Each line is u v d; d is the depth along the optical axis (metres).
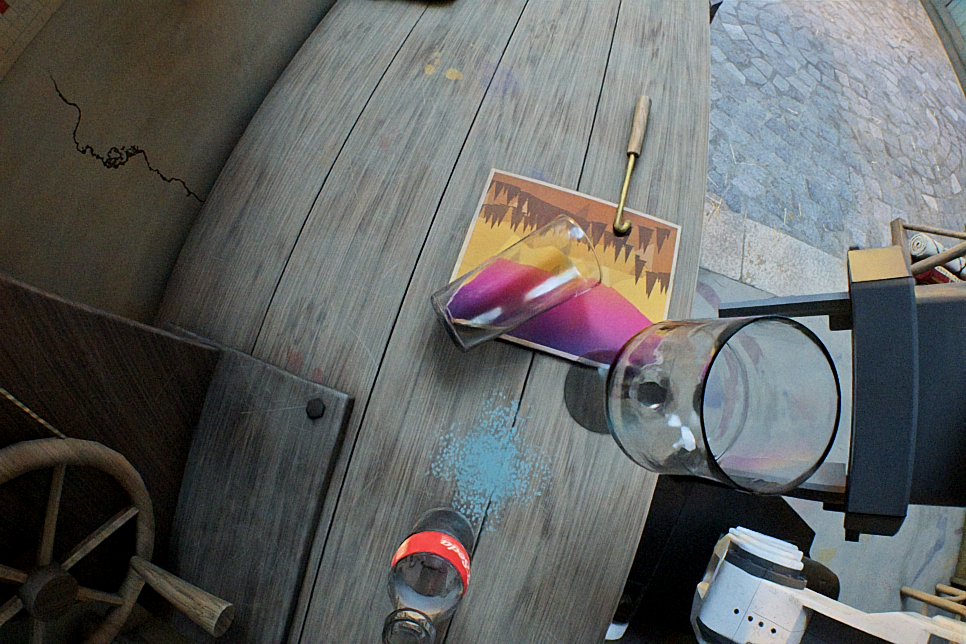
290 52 0.445
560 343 0.347
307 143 0.406
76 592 0.152
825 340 1.154
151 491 0.260
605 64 0.432
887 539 0.972
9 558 0.128
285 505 0.298
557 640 0.289
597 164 0.395
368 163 0.397
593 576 0.303
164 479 0.275
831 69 1.490
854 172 1.329
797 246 1.238
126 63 0.238
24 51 0.150
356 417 0.337
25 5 0.136
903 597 0.907
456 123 0.408
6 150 0.166
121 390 0.220
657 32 0.450
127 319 0.221
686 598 0.828
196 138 0.356
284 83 0.431
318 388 0.321
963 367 0.085
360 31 0.451
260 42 0.387
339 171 0.396
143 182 0.308
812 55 1.507
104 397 0.205
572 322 0.351
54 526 0.150
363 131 0.408
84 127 0.225
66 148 0.215
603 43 0.442
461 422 0.336
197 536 0.288
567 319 0.352
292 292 0.364
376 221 0.381
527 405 0.339
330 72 0.432
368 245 0.375
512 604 0.298
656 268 0.363
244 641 0.265
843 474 0.131
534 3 0.461
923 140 1.408
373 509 0.318
